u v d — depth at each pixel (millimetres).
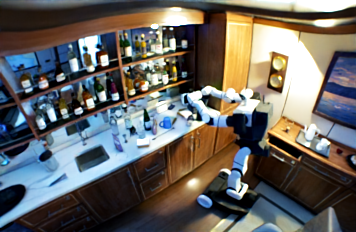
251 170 2408
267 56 1918
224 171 2191
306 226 1240
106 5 326
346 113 1344
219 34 1701
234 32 1702
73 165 1396
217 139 2436
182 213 1892
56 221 1191
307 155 1460
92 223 1514
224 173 2118
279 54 1760
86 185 1288
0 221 906
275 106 2095
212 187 2007
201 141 2166
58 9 265
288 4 498
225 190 1974
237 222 1709
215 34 1742
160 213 1896
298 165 1596
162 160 1817
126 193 1669
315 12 362
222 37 1689
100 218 1566
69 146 1622
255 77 2191
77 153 1543
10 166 1240
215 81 2027
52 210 1125
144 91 1882
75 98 1436
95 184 1352
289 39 1582
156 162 1766
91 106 1558
